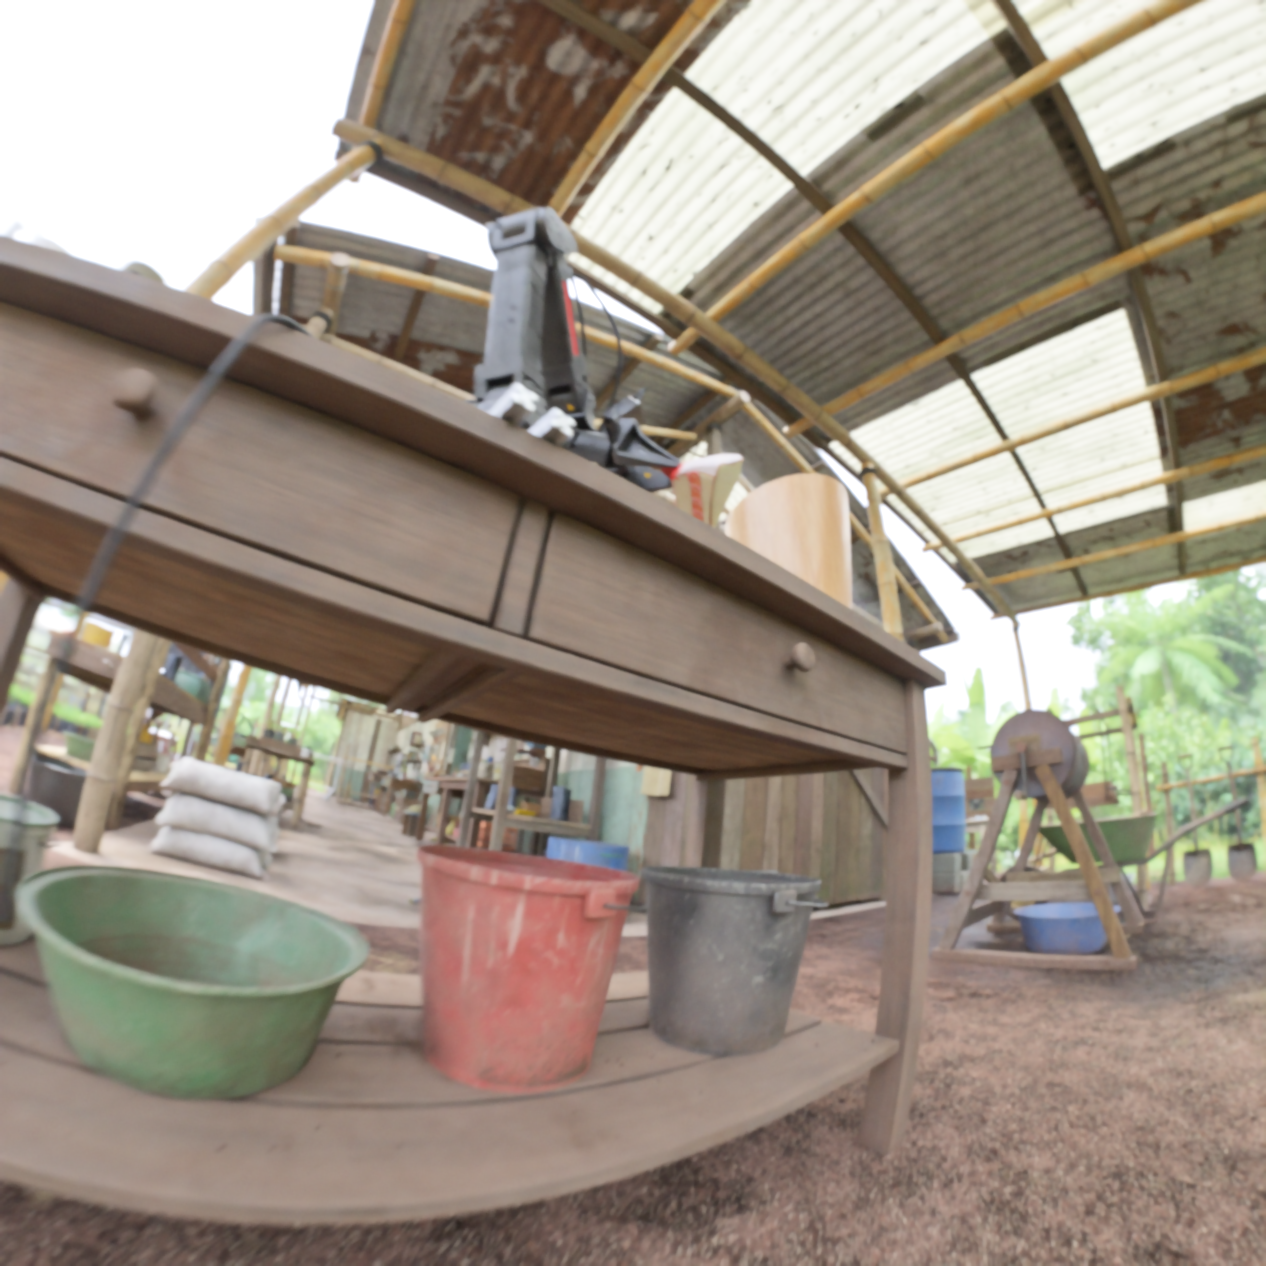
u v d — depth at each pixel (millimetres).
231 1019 244
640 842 2858
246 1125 212
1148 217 993
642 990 778
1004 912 1967
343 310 2270
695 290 2091
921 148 1113
